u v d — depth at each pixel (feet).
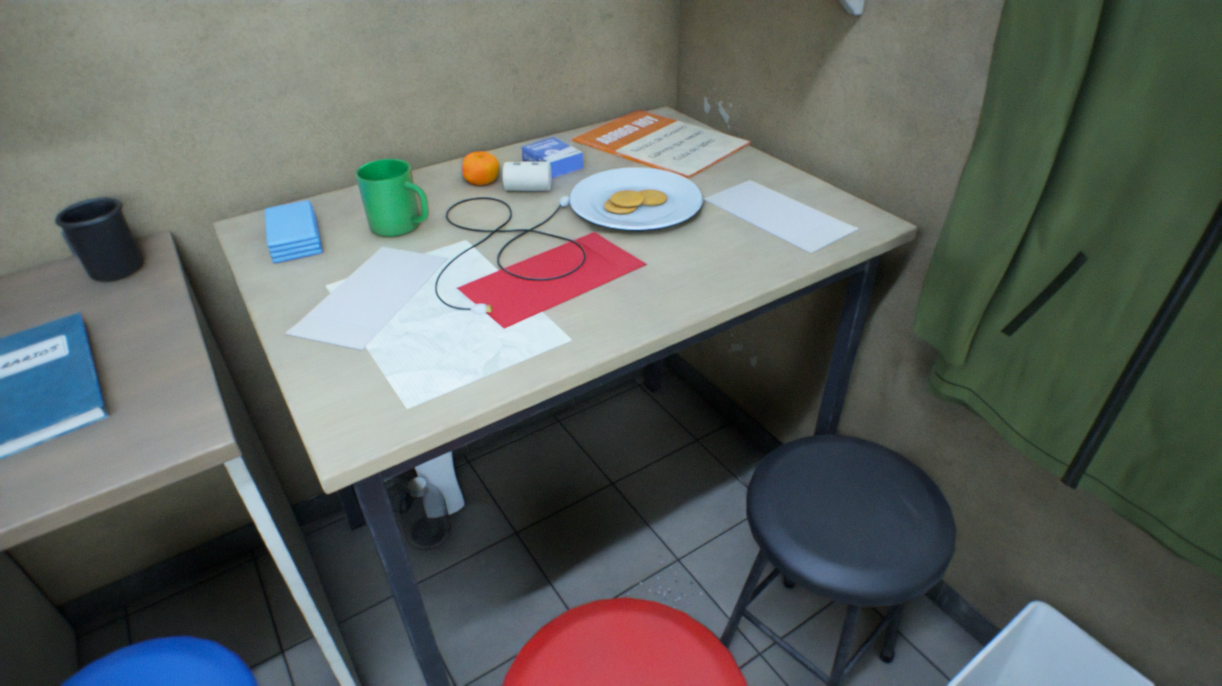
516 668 2.742
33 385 2.522
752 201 3.708
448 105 4.071
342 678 3.492
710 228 3.495
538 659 2.746
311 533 5.021
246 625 4.453
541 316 2.923
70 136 3.135
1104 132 2.247
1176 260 2.222
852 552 3.115
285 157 3.716
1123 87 2.153
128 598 4.553
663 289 3.072
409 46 3.776
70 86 3.041
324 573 4.758
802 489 3.403
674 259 3.268
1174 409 2.368
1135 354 2.422
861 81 3.629
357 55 3.653
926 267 3.698
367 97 3.793
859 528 3.217
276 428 4.543
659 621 2.868
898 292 3.915
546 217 3.605
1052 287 2.613
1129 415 2.525
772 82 4.153
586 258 3.271
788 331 4.837
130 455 2.326
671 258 3.275
